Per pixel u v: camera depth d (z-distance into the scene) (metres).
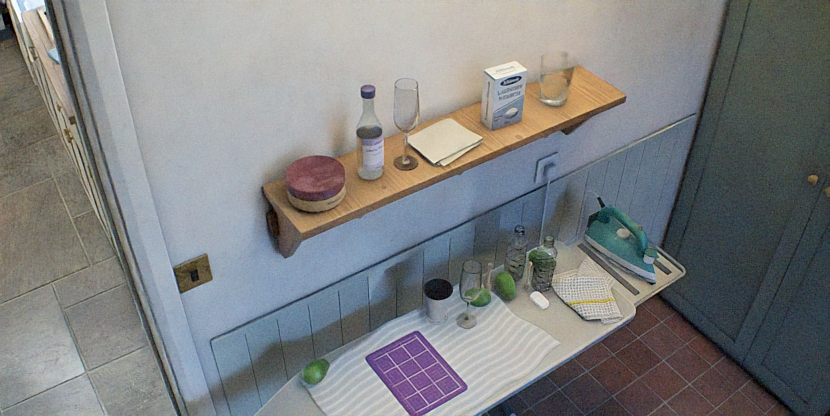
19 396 2.931
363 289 2.151
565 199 2.501
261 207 1.766
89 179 3.325
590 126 2.357
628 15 2.151
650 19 2.225
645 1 2.160
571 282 2.179
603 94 2.024
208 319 1.871
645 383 3.021
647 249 2.223
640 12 2.176
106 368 3.063
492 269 2.483
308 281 2.007
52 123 4.440
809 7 2.142
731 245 2.820
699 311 3.103
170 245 1.670
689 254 3.043
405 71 1.783
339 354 2.037
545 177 2.353
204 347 1.919
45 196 3.912
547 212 2.481
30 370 3.037
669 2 2.233
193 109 1.509
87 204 3.861
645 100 2.461
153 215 1.570
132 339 3.186
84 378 3.019
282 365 2.137
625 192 2.717
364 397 1.931
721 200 2.786
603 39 2.147
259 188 1.729
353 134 1.803
